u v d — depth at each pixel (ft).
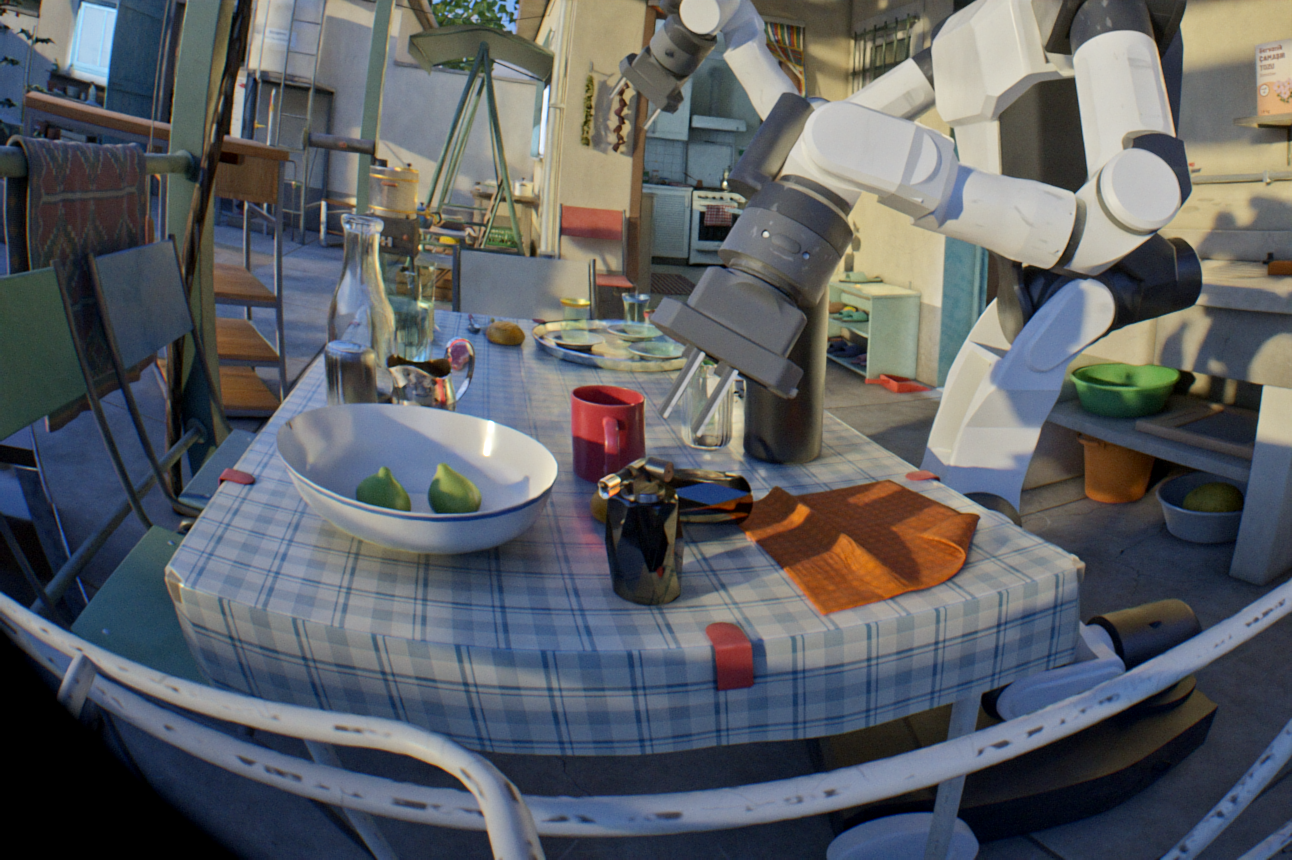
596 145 14.407
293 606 0.912
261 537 1.130
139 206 2.995
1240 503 5.625
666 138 28.440
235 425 5.257
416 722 0.885
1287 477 4.588
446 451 1.949
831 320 13.899
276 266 6.348
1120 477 6.770
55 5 15.776
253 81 19.389
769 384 1.708
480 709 0.973
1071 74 3.021
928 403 11.106
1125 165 2.084
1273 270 5.903
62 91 15.217
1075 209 2.070
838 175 1.964
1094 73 2.457
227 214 18.233
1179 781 2.132
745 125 29.221
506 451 1.972
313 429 1.630
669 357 3.995
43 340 1.450
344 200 18.406
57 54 15.604
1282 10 7.482
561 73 14.663
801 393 2.686
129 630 0.834
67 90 15.173
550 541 1.681
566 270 6.184
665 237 26.653
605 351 4.109
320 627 0.892
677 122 28.485
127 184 2.852
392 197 10.301
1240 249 7.338
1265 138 7.429
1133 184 2.049
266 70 17.802
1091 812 1.911
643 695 1.158
